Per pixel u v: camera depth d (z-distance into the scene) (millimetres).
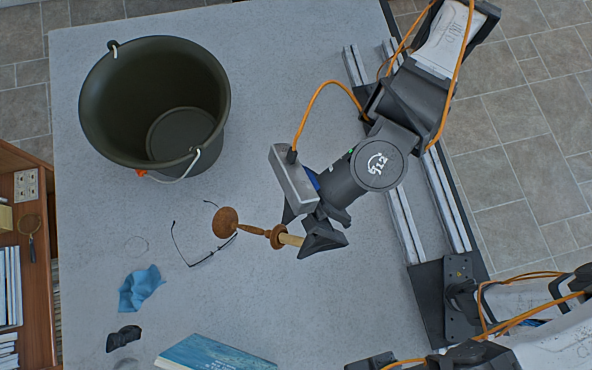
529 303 570
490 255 1783
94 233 875
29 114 1892
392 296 862
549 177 1918
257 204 914
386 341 832
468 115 2006
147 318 824
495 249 1793
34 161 1386
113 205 897
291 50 1052
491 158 1936
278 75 1025
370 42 1072
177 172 839
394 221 902
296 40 1062
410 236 873
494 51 2139
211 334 821
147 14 2107
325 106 1003
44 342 1243
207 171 933
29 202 1381
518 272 1764
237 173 935
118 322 819
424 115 381
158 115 963
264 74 1024
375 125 375
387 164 337
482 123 1996
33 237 1344
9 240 1337
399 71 387
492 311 644
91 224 881
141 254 865
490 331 442
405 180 950
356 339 831
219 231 592
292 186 363
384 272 878
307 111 363
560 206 1873
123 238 874
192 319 828
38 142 1849
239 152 952
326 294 857
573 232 1836
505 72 2099
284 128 978
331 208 415
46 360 1227
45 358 1229
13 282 1277
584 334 387
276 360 811
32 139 1853
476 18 471
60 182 908
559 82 2096
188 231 886
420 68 393
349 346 826
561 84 2092
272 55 1044
